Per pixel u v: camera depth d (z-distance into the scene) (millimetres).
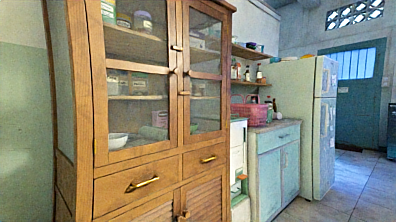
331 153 2044
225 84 1025
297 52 4553
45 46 886
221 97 1012
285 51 4744
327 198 1958
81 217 581
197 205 917
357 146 3888
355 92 3868
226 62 1022
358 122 3858
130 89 1075
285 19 4736
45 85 888
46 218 924
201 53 958
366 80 3757
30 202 884
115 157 632
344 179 2416
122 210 662
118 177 643
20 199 863
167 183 783
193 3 839
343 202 1907
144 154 703
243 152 1299
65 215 713
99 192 607
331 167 2052
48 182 916
